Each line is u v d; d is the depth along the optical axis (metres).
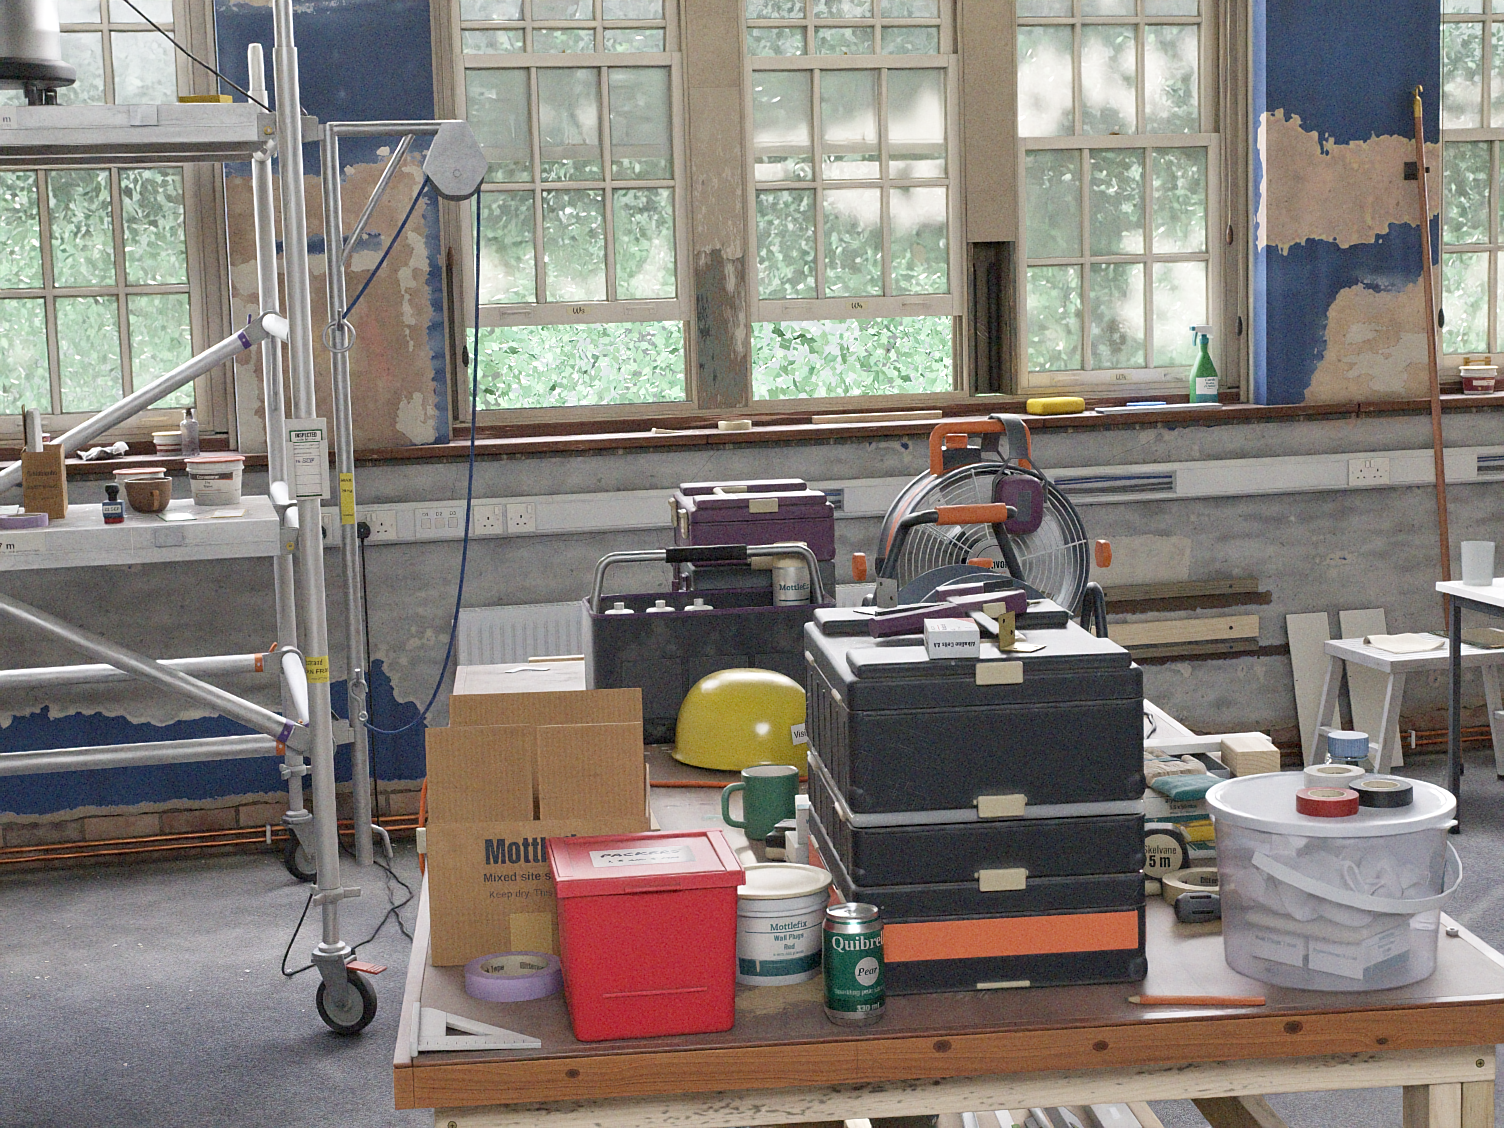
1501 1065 5.216
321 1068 5.415
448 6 7.393
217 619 7.292
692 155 7.622
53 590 7.169
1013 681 2.660
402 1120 5.074
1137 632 7.982
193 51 7.230
